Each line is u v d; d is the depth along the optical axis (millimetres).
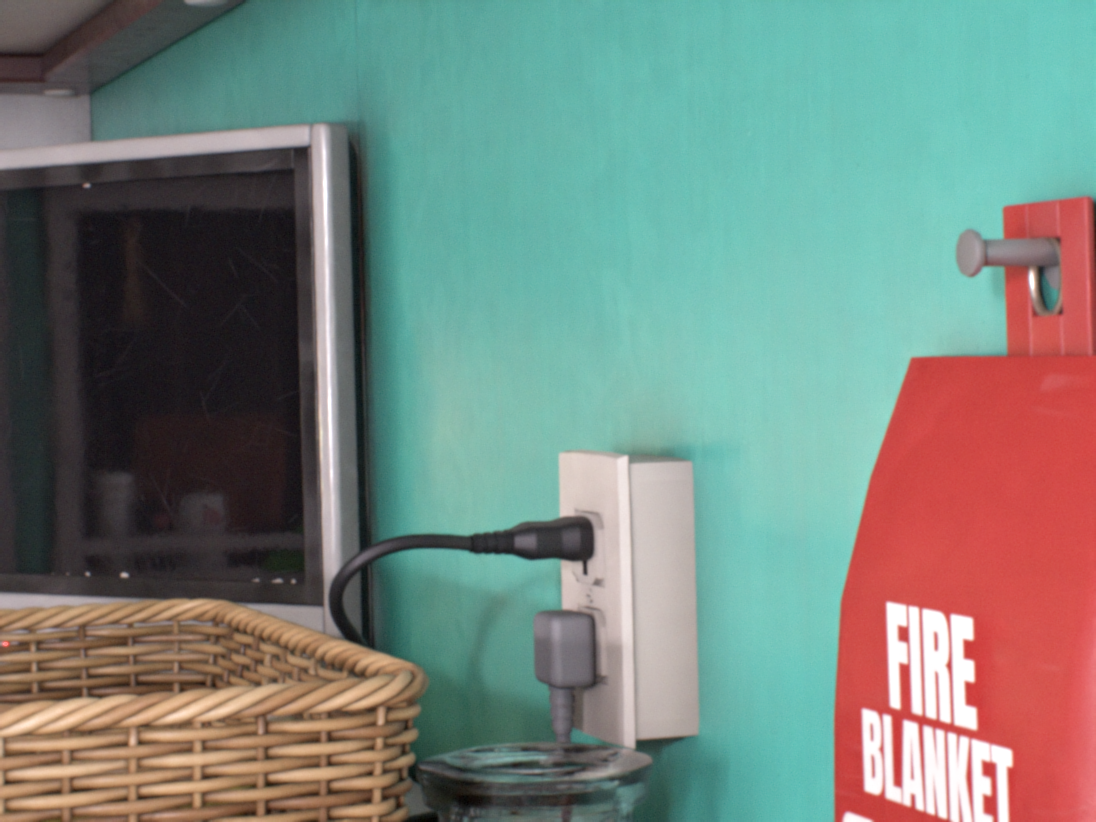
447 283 1342
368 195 1481
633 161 1088
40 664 1199
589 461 1058
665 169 1055
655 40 1061
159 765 892
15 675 1191
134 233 1528
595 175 1132
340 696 909
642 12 1073
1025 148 783
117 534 1544
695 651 1039
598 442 1139
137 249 1528
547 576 1209
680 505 1036
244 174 1482
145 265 1525
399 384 1433
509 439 1255
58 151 1552
